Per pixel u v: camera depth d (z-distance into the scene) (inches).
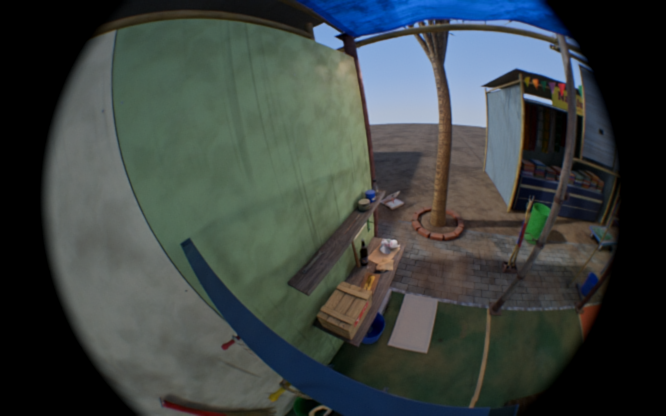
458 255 77.29
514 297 40.44
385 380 34.93
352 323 26.60
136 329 5.93
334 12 19.10
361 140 42.64
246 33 13.26
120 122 5.75
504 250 65.83
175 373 7.55
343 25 24.03
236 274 17.95
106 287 4.46
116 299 5.10
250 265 19.75
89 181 3.90
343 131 34.95
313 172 28.55
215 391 11.21
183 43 7.98
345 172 37.39
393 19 20.97
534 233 55.43
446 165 85.56
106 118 4.36
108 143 5.16
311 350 33.97
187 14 10.51
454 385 23.71
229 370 14.69
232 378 14.67
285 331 25.69
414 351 42.27
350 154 38.45
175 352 8.95
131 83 5.39
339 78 31.38
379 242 55.21
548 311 21.62
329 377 3.29
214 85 12.77
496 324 35.79
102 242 5.03
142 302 7.63
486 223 90.90
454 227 97.44
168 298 10.31
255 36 14.41
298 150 25.03
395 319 57.45
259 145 19.33
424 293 64.64
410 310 58.91
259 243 20.87
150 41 4.92
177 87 9.56
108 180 5.70
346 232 35.41
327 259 29.32
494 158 130.38
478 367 25.02
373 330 55.19
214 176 15.11
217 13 14.83
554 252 41.51
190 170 12.79
